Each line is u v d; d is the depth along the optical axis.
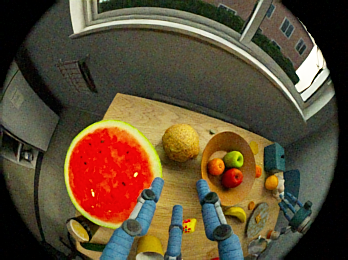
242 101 0.516
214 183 0.330
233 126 0.459
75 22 0.172
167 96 0.615
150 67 0.469
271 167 0.342
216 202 0.076
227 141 0.368
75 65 0.380
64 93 0.780
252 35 0.229
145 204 0.078
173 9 0.252
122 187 0.171
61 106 1.075
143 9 0.255
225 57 0.329
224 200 0.260
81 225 0.124
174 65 0.437
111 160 0.189
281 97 0.351
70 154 0.177
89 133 0.204
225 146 0.379
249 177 0.305
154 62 0.439
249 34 0.234
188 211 0.283
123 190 0.169
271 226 0.231
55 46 0.240
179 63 0.422
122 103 0.408
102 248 0.141
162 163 0.340
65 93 0.779
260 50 0.274
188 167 0.348
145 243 0.177
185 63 0.415
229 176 0.290
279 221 0.374
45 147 0.720
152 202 0.083
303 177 0.348
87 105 0.958
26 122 0.361
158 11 0.268
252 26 0.188
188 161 0.357
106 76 0.553
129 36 0.314
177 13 0.270
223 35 0.298
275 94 0.362
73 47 0.311
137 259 0.123
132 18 0.282
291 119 0.429
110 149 0.197
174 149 0.267
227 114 0.663
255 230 0.232
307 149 0.393
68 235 0.356
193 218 0.273
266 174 0.381
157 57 0.410
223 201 0.255
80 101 0.899
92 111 1.071
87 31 0.229
